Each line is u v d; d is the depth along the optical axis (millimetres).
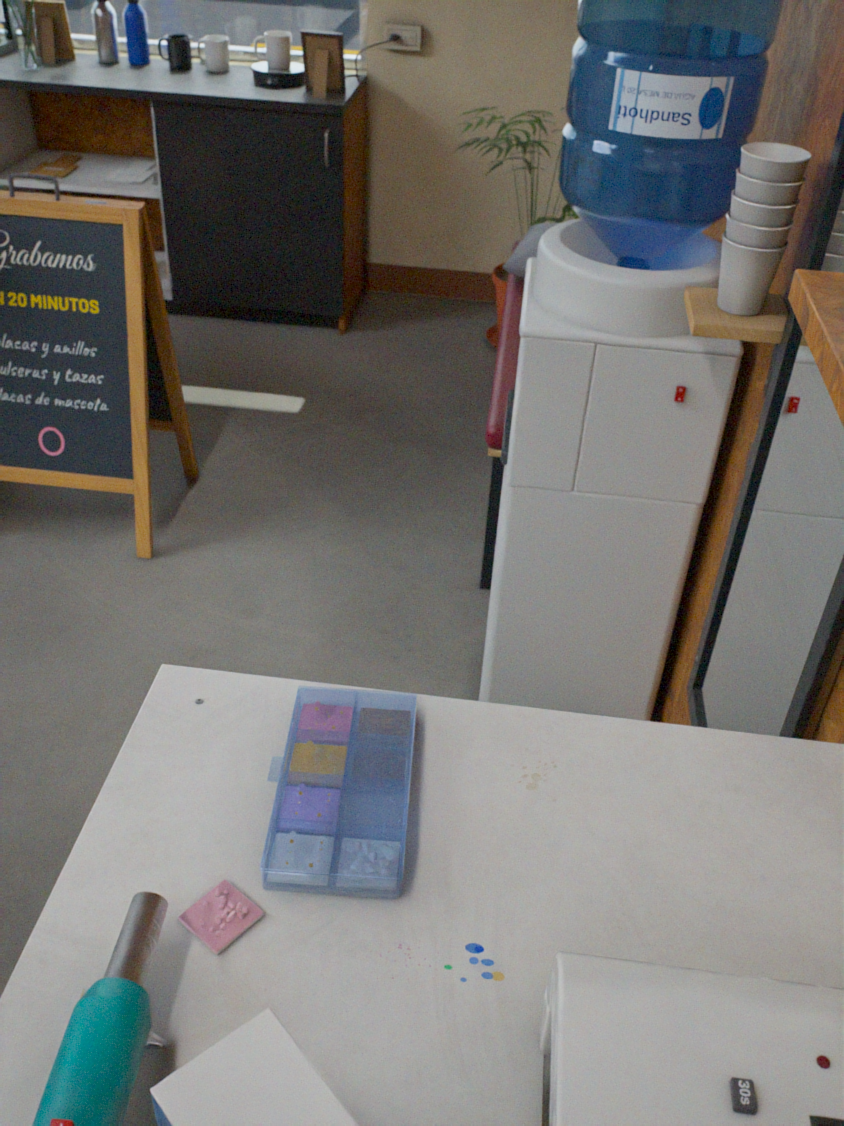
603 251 1656
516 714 854
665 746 832
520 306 2707
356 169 3476
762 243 1281
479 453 2982
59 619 2311
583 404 1595
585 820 768
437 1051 621
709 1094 507
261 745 813
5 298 2290
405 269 3854
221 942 668
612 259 1656
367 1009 641
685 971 571
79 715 2077
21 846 1816
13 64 3358
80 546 2534
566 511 1712
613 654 1879
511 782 794
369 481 2834
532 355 1557
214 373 3313
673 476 1650
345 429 3059
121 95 3177
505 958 673
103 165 3616
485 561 2419
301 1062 489
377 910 698
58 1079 543
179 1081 480
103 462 2420
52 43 3377
